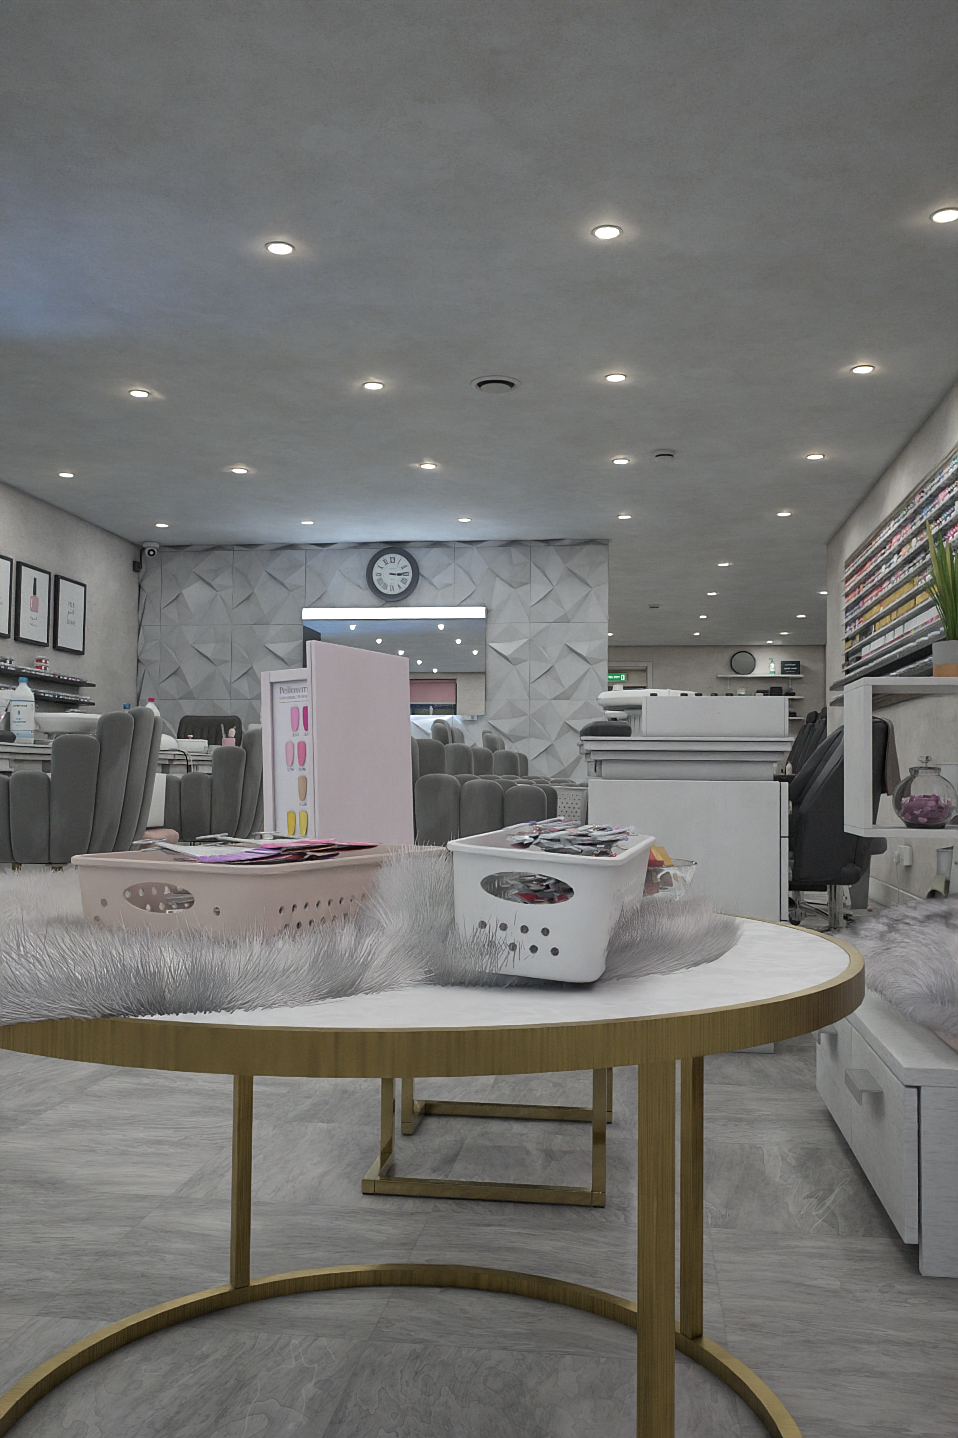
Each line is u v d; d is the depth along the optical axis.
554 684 8.231
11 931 0.886
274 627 8.516
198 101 2.923
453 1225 1.758
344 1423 1.219
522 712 8.254
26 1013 0.768
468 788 3.137
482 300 4.128
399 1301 1.502
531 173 3.256
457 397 5.188
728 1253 1.665
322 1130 2.221
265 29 2.638
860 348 4.550
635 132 3.043
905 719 5.847
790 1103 2.439
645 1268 0.841
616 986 0.917
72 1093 2.460
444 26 2.621
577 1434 1.202
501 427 5.627
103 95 2.901
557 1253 1.659
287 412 5.427
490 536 8.186
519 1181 1.952
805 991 0.901
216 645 8.568
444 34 2.649
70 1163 2.020
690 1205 1.373
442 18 2.593
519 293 4.065
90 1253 1.643
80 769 3.600
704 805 2.903
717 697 2.908
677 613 11.916
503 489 6.842
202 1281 1.556
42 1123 2.248
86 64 2.775
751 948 1.130
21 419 5.577
